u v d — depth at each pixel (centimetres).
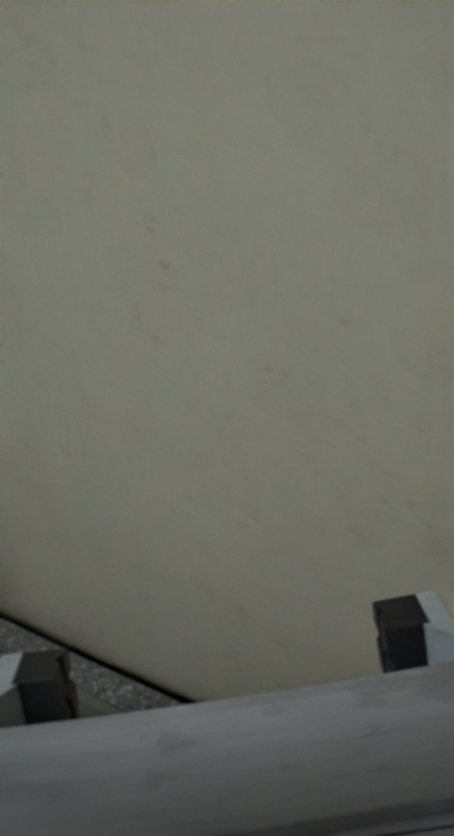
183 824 13.1
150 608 56.8
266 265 36.8
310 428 40.5
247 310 38.6
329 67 30.7
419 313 34.2
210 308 39.7
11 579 65.1
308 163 33.2
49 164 40.1
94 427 49.1
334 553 44.4
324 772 13.8
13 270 45.4
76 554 57.9
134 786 14.1
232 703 16.2
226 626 53.3
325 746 14.5
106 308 43.3
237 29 31.8
